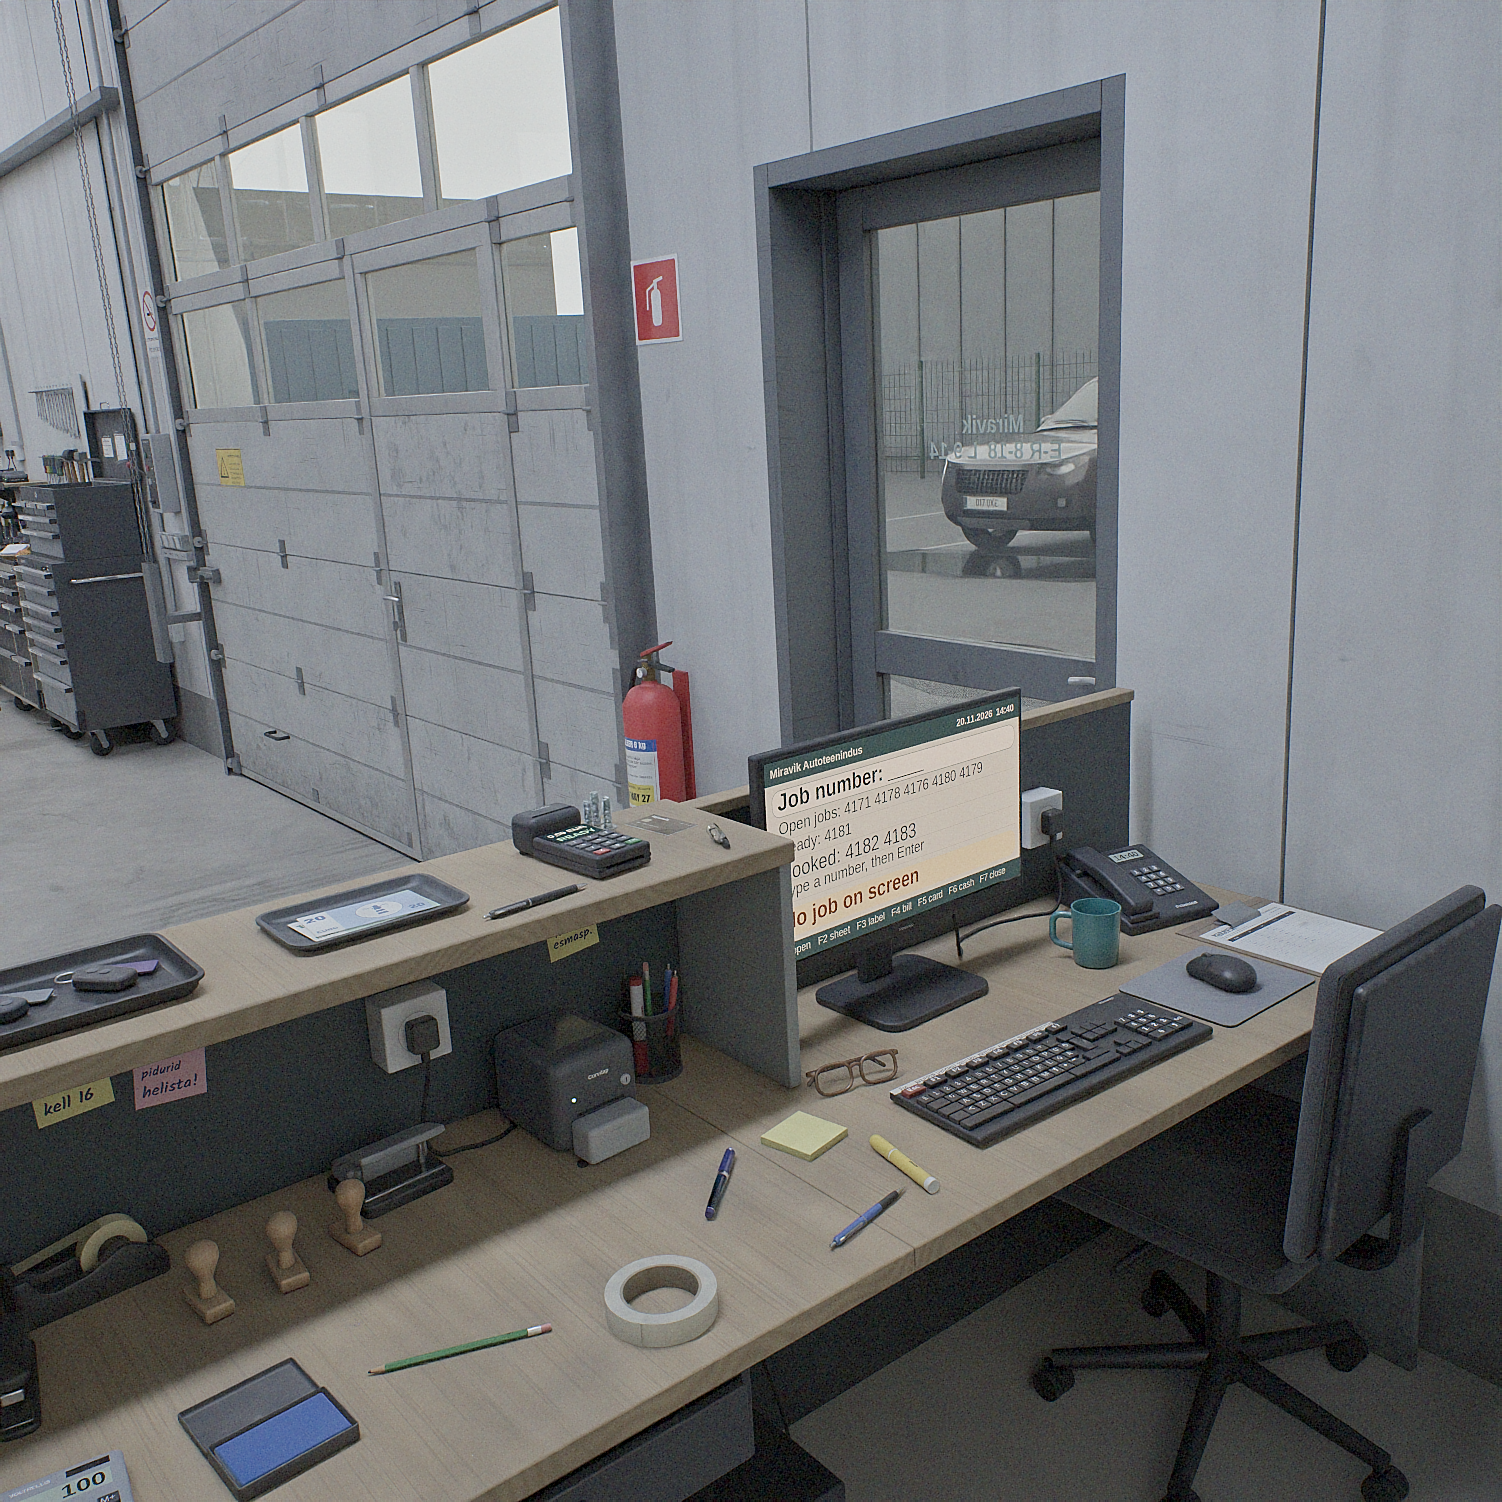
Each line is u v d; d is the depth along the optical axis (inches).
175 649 287.01
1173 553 98.93
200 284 229.92
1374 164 83.42
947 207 118.48
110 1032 52.80
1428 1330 95.41
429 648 190.27
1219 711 98.49
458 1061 72.08
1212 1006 80.34
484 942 60.55
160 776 266.69
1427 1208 93.66
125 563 279.47
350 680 213.76
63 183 282.97
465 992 71.68
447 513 178.60
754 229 126.47
